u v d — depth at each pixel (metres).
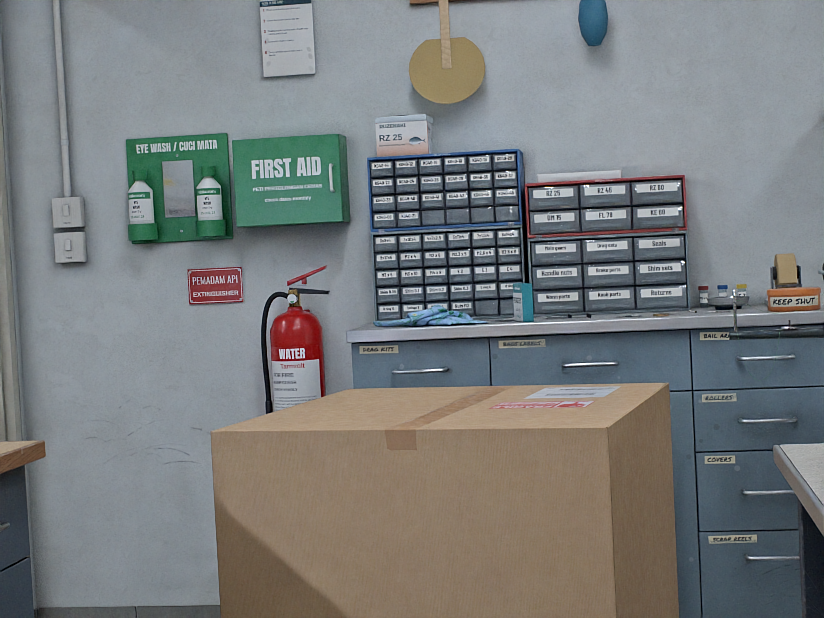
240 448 2.761
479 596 2.628
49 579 4.250
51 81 4.174
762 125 3.890
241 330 4.128
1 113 4.174
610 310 3.819
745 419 3.481
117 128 4.152
